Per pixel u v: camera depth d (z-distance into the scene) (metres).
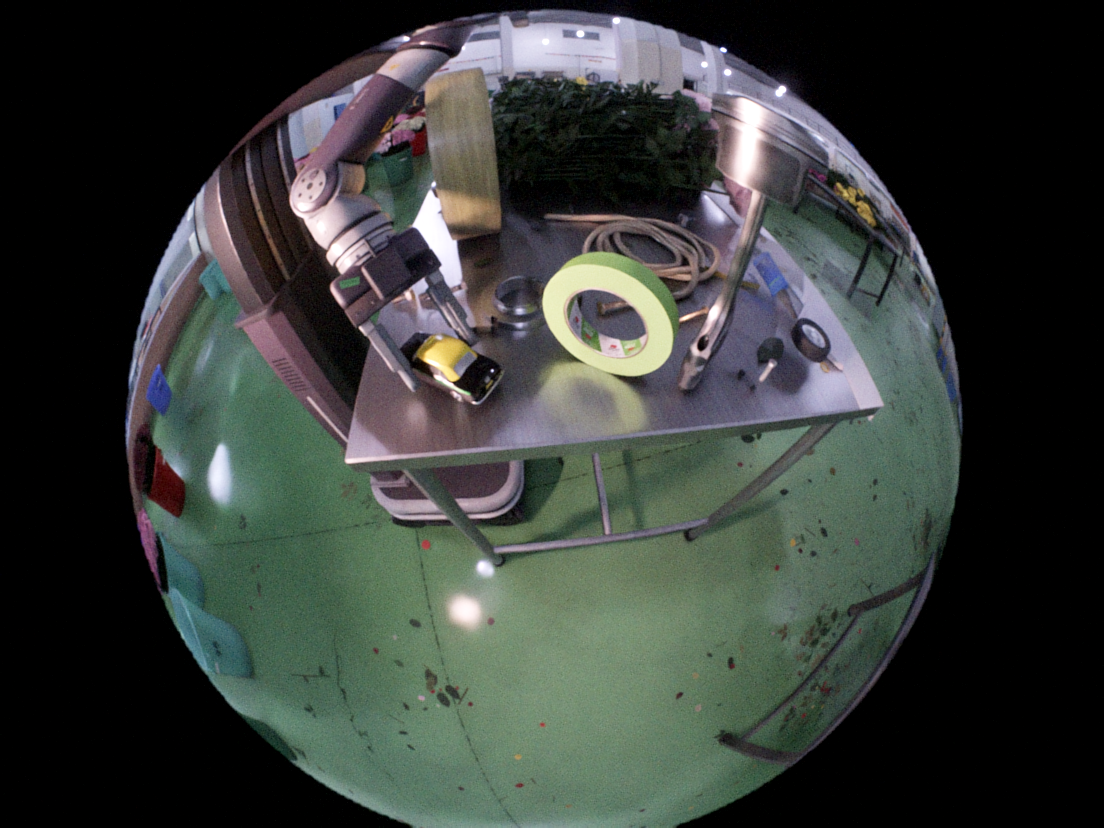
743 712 0.721
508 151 0.497
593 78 9.784
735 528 1.083
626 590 1.009
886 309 1.862
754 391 0.335
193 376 1.645
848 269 2.104
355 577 1.031
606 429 0.324
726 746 0.609
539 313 0.385
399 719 0.770
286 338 0.443
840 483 1.122
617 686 0.850
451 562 1.069
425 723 0.774
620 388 0.346
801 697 0.676
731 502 0.779
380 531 1.118
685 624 0.936
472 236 0.456
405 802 0.490
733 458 1.216
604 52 9.866
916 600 0.269
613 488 1.182
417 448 0.319
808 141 0.083
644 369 0.325
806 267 1.961
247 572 0.989
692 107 0.402
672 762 0.653
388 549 1.087
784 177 0.122
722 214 0.569
